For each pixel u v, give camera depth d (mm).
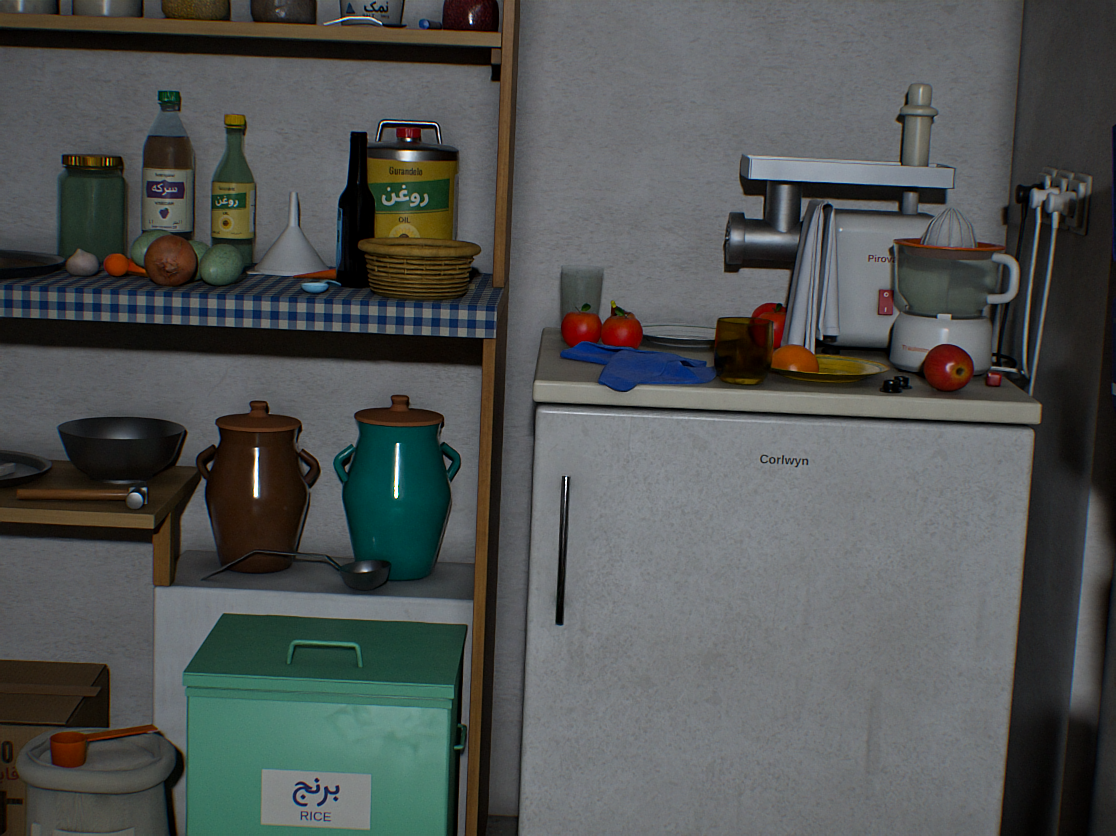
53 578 3339
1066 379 2783
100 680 3253
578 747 2750
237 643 2848
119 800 2765
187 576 3146
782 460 2679
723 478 2684
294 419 3208
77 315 2797
